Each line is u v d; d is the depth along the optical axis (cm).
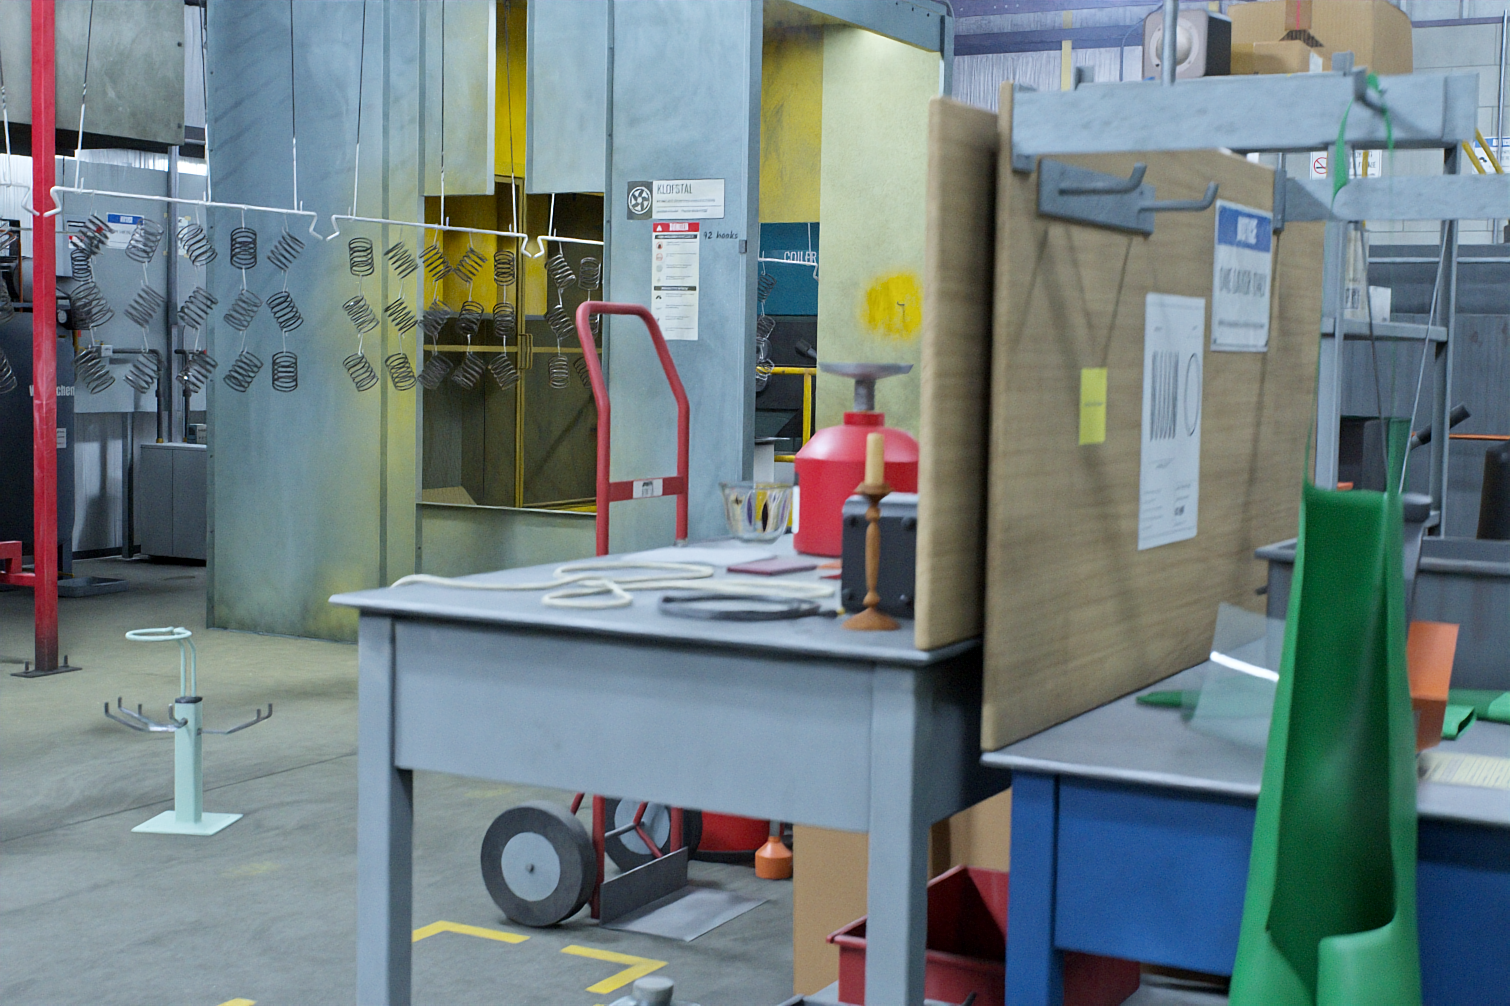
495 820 418.0
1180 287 234.3
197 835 487.3
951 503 189.5
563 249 946.1
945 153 184.2
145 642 794.3
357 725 631.0
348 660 759.3
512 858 416.5
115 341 1070.9
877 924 193.2
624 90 730.4
